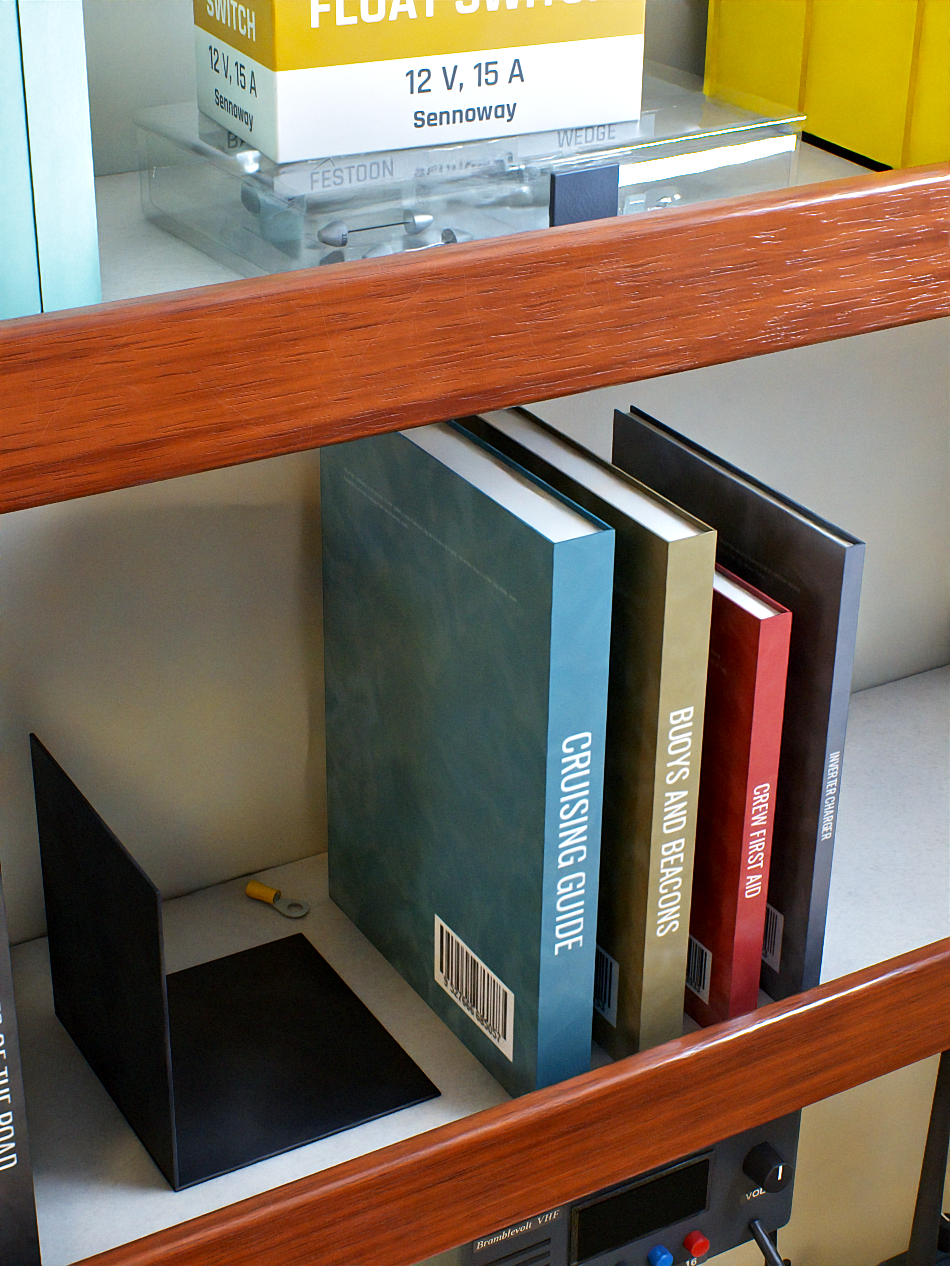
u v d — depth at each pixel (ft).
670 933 2.726
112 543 2.883
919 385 3.509
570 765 2.523
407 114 2.300
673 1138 2.733
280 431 2.025
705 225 2.176
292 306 1.978
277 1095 2.771
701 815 2.793
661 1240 2.969
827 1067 2.832
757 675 2.617
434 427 2.681
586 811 2.566
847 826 3.347
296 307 1.980
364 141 2.291
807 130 2.815
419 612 2.700
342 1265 2.524
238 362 1.973
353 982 2.989
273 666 3.095
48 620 2.882
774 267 2.242
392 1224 2.539
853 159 2.745
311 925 3.104
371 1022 2.902
